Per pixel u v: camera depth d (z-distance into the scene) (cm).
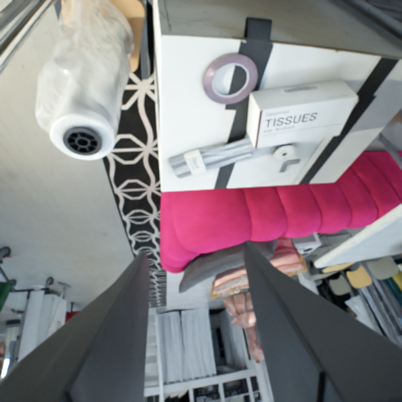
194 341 756.2
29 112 115.6
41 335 342.8
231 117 59.0
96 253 279.1
